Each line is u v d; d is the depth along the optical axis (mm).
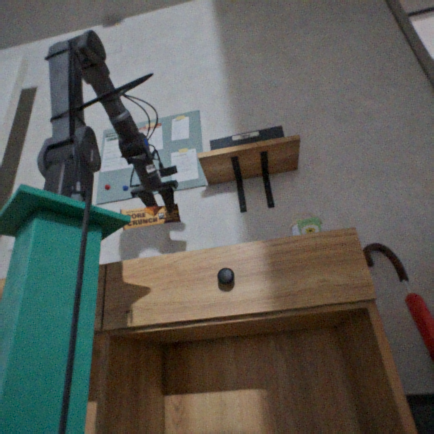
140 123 1373
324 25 1419
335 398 802
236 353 894
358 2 1438
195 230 1106
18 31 1784
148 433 746
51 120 560
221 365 889
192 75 1452
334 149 1133
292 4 1526
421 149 1066
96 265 467
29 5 1667
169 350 935
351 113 1186
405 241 948
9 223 472
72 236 456
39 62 1746
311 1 1508
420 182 1017
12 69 1477
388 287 903
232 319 606
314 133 1180
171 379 899
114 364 641
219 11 1619
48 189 493
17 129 1536
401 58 1250
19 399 344
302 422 795
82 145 527
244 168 1089
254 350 888
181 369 905
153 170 861
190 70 1469
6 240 1255
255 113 1279
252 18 1542
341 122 1177
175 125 1324
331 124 1182
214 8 1638
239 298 601
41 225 429
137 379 733
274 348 880
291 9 1512
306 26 1440
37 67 1729
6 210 436
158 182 880
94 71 685
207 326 634
